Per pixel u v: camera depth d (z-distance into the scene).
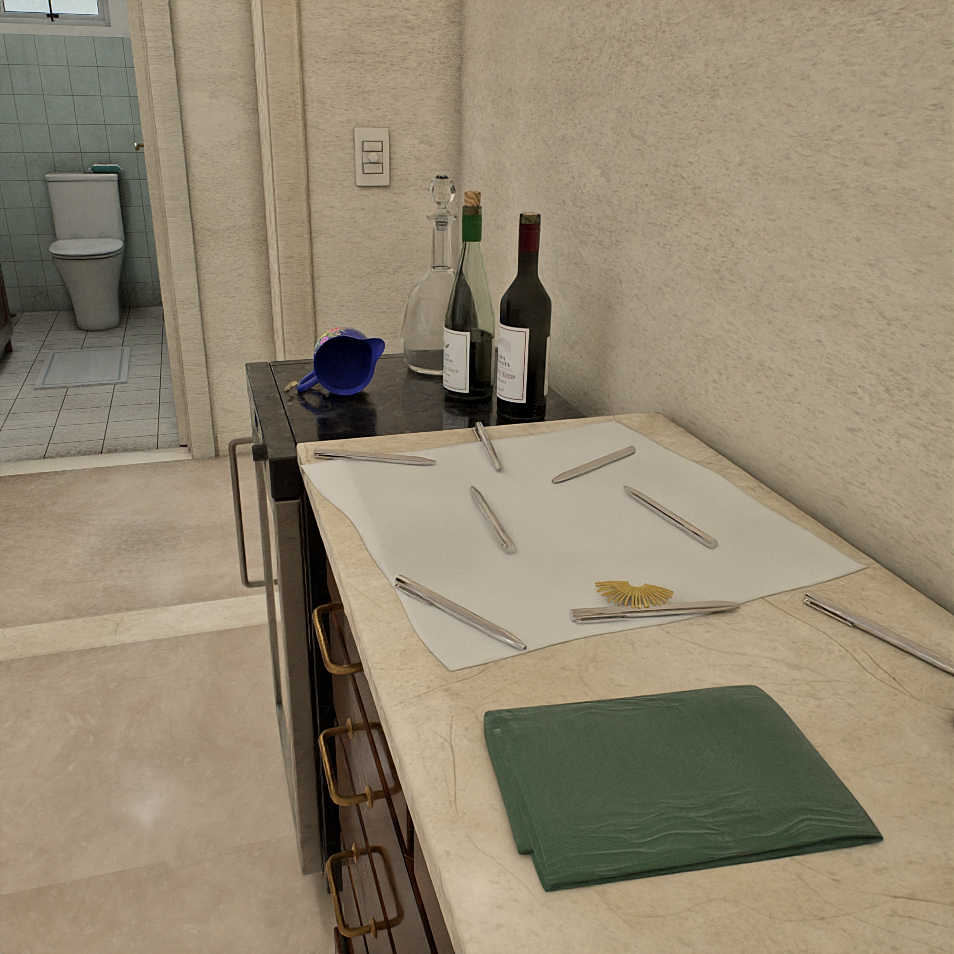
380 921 0.929
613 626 0.719
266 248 3.111
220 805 1.740
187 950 1.449
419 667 0.665
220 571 2.567
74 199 5.013
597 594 0.764
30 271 5.254
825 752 0.588
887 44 0.774
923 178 0.751
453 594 0.760
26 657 2.170
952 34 0.709
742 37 0.969
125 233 5.322
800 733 0.596
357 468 1.003
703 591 0.772
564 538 0.858
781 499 0.951
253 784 1.794
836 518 0.900
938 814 0.539
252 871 1.596
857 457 0.861
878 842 0.518
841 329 0.865
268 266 3.136
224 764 1.844
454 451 1.055
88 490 3.052
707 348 1.098
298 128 1.870
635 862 0.495
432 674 0.657
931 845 0.517
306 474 0.993
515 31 1.603
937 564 0.778
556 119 1.467
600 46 1.291
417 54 1.891
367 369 1.477
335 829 1.465
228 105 2.900
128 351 4.570
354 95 1.887
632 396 1.304
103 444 3.436
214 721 1.967
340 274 2.026
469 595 0.759
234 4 2.794
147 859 1.616
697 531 0.858
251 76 2.887
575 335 1.481
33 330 4.950
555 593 0.765
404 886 0.754
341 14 1.819
